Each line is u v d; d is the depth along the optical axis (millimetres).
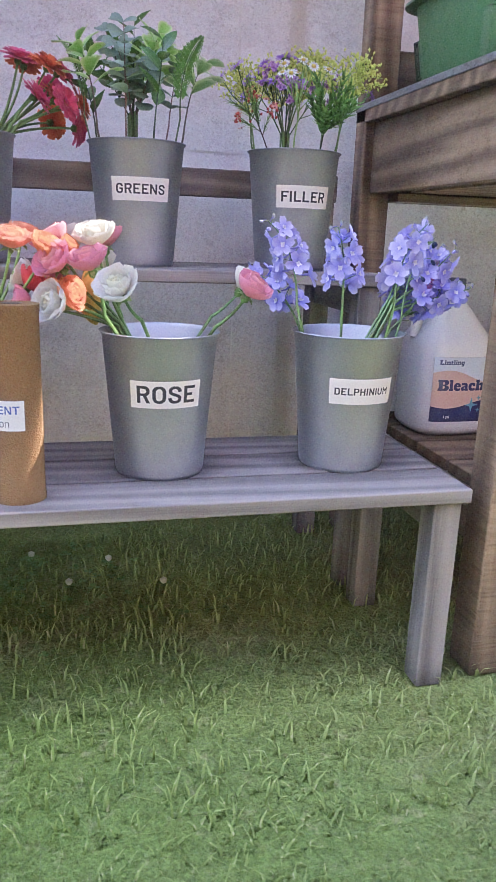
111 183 1152
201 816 814
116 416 967
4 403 838
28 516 855
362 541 1256
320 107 1129
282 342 1614
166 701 1011
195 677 1068
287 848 772
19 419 845
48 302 876
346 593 1316
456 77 1076
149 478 973
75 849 765
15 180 1300
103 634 1156
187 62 1124
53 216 1437
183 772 880
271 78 1256
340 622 1235
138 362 920
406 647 1087
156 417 943
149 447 957
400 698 1036
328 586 1360
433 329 1375
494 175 1021
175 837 785
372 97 1250
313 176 1205
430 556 1009
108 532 1565
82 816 808
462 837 799
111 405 974
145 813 816
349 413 1005
